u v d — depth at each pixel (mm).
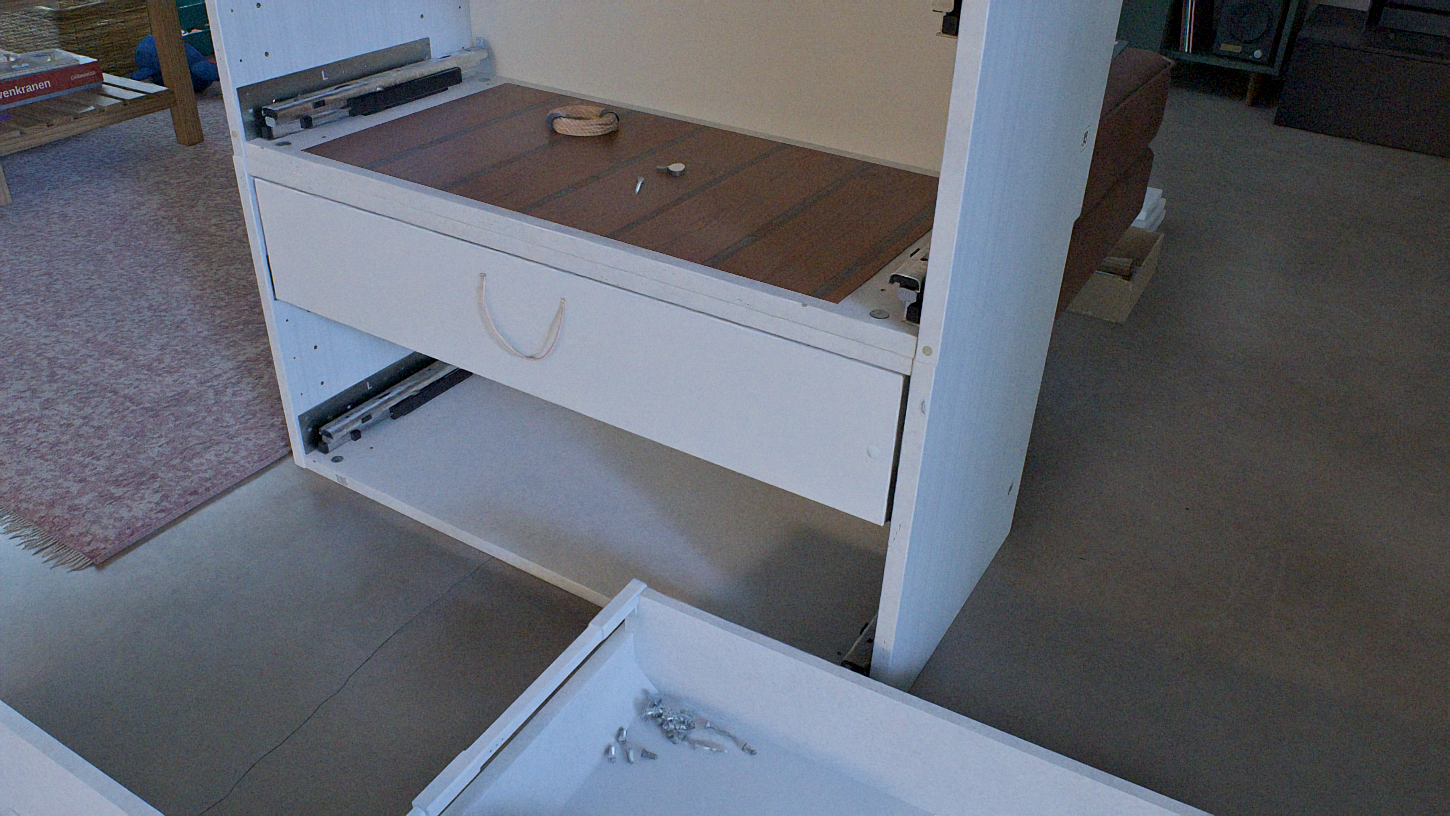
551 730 916
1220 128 2728
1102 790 814
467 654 1092
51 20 2659
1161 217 2110
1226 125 2753
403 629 1119
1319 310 1838
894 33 1079
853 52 1111
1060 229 1018
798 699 935
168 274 1801
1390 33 2566
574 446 1384
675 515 1269
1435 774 991
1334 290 1910
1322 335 1757
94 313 1675
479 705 1035
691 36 1204
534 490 1301
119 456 1351
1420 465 1438
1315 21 2812
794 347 875
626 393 998
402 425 1412
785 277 884
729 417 944
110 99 2203
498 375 1082
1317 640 1143
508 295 1024
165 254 1869
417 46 1299
